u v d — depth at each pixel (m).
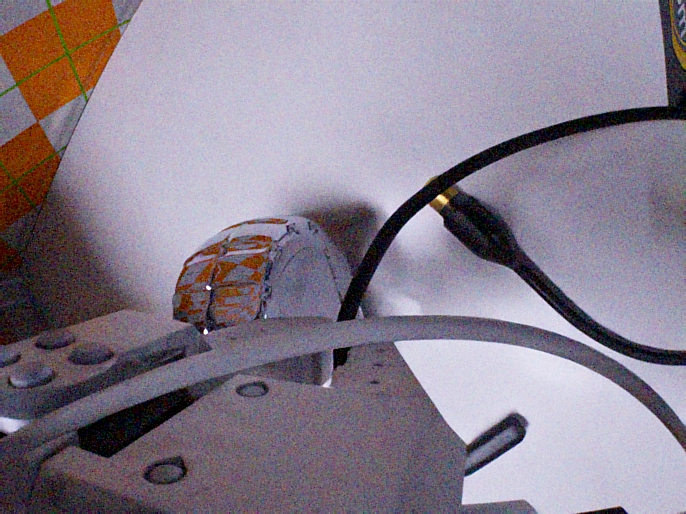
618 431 0.155
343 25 0.181
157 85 0.226
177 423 0.052
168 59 0.221
